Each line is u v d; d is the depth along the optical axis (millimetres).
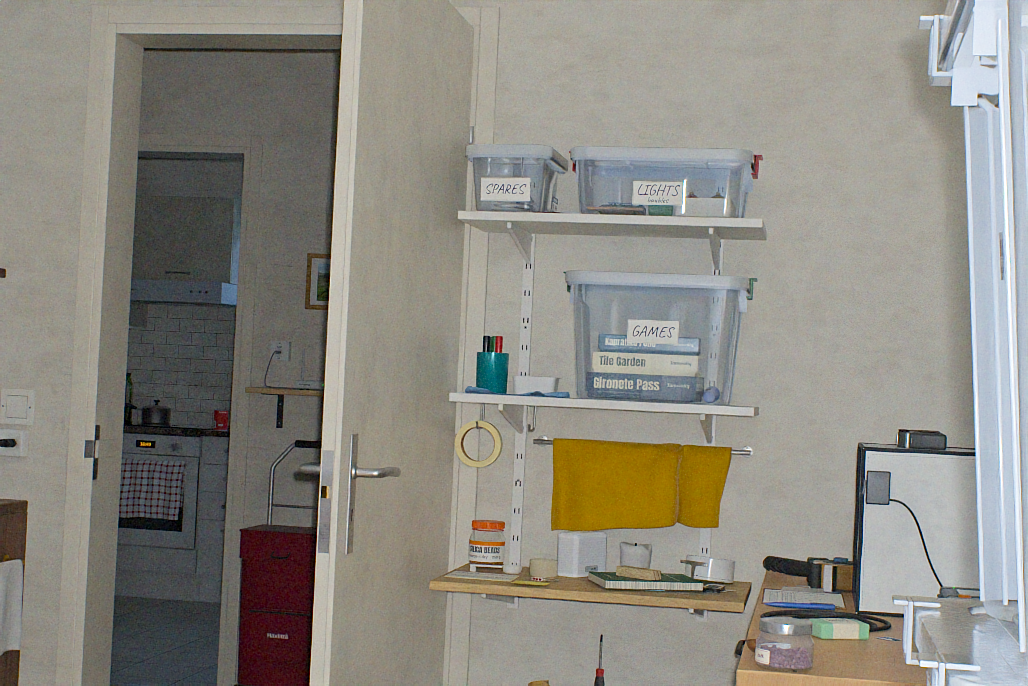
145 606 8255
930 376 3626
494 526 3683
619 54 3782
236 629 6031
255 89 6101
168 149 6143
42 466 4019
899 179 3653
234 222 8768
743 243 3714
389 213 3137
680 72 3754
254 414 6060
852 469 3652
